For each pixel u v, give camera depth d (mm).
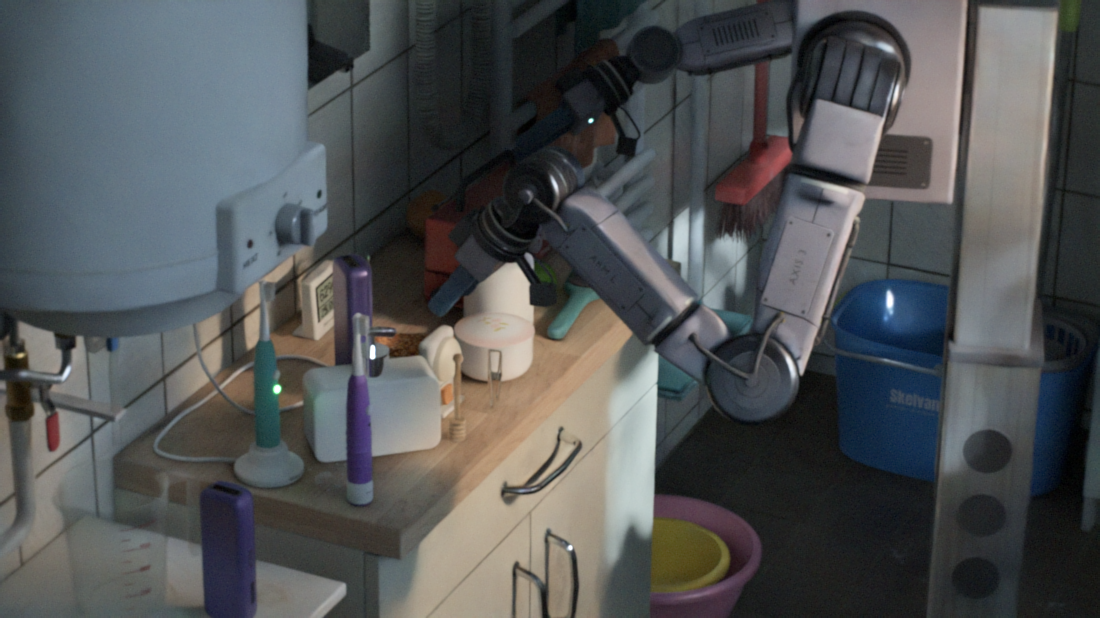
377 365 3328
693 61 3837
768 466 5087
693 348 3127
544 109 4061
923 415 4983
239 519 3046
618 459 3884
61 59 2523
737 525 4667
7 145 2564
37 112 2545
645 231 4554
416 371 3356
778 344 3108
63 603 3151
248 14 2593
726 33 3843
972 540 3522
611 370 3796
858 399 5040
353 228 3826
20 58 2525
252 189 2661
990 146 3316
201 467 3342
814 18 3196
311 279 3622
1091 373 5021
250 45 2607
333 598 3179
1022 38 3255
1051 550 4829
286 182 2704
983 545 3523
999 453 3466
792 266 3112
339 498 3281
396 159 3904
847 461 5106
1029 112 3292
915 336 5223
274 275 3651
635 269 3127
